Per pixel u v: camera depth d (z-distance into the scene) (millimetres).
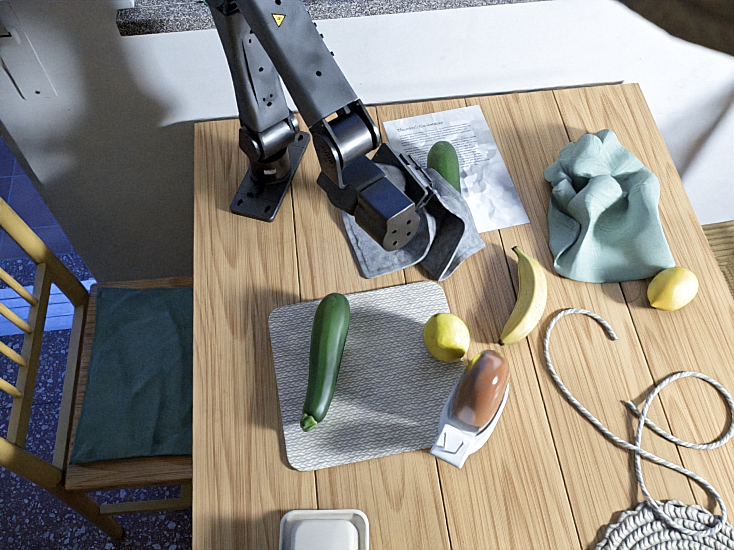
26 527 1617
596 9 1157
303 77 813
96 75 1152
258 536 888
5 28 1037
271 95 1021
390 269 1081
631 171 1150
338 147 819
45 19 1052
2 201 1150
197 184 1171
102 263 1615
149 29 1050
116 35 1091
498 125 1233
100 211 1454
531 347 1018
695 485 917
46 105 1194
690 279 1011
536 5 1136
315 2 1053
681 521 885
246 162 1194
